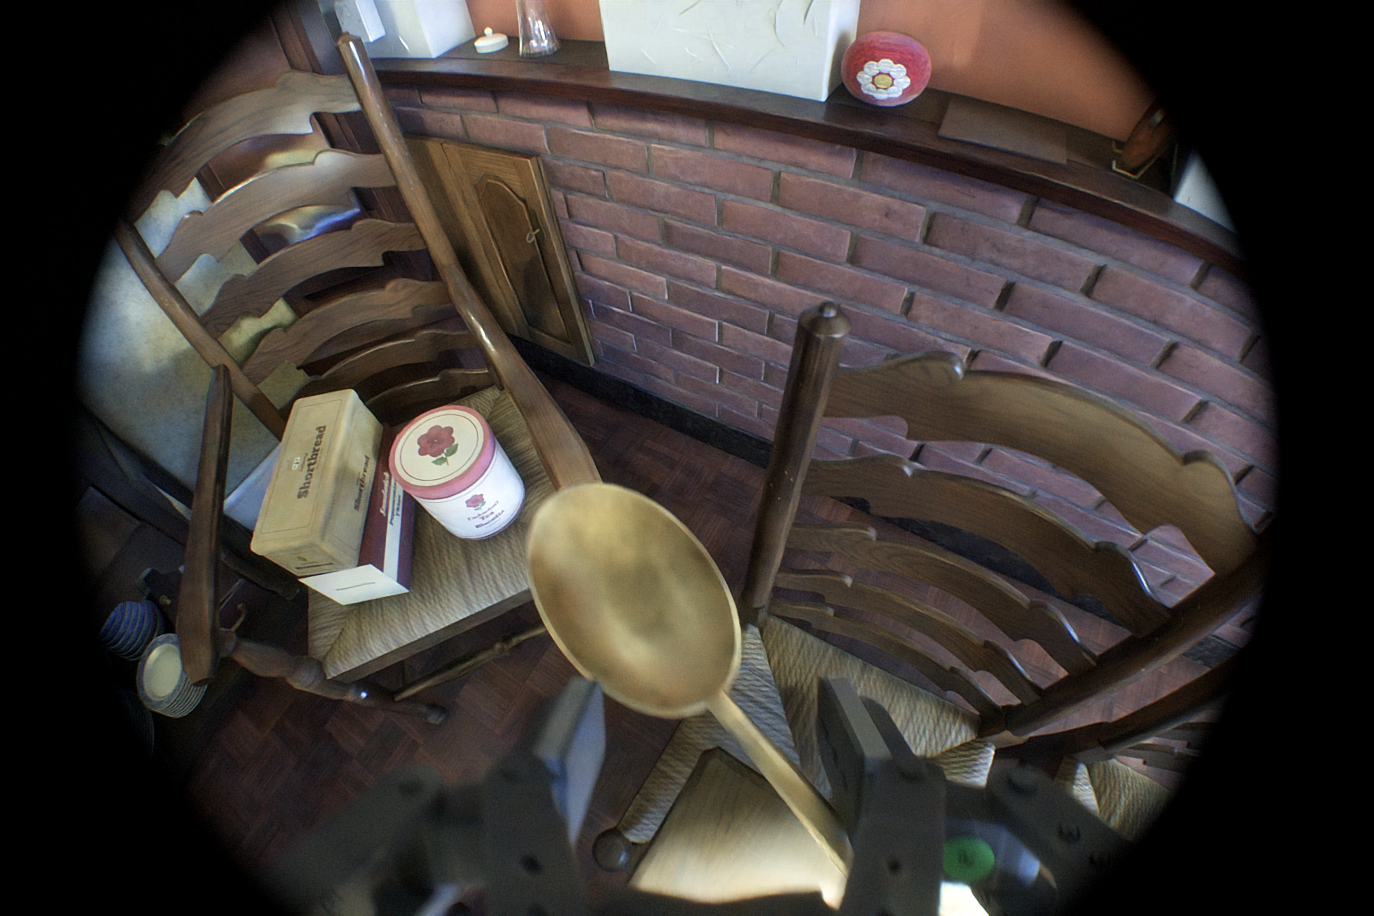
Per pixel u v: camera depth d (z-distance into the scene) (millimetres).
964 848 80
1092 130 584
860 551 525
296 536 616
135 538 768
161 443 1112
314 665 717
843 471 449
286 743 1082
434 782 89
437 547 831
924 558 490
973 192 614
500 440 937
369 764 1054
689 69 705
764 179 759
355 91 605
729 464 1403
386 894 82
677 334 1150
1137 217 495
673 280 1033
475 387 1395
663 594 168
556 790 98
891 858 63
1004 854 78
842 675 676
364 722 1104
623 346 1300
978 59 600
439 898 84
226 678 1039
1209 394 615
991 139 564
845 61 600
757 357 1077
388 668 1170
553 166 954
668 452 1440
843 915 55
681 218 903
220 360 736
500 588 787
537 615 1217
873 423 1044
